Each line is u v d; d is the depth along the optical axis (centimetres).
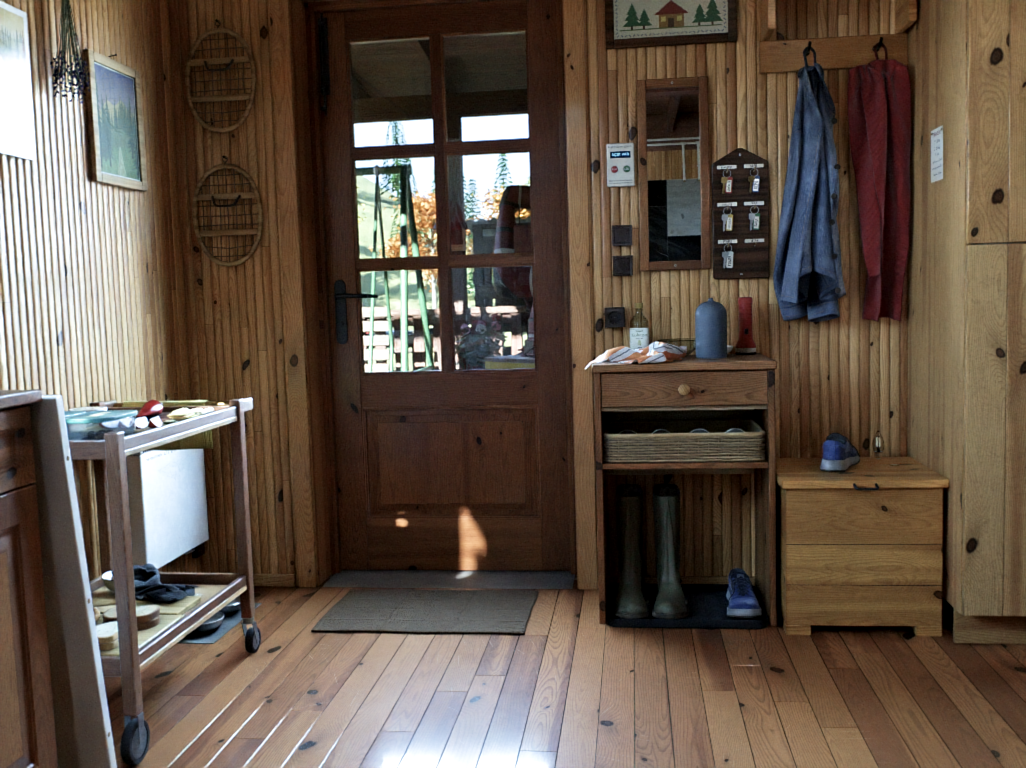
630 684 252.8
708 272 322.9
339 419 361.6
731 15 312.2
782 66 311.9
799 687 247.3
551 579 347.3
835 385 320.9
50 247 266.2
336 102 351.1
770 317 321.7
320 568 351.7
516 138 344.8
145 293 318.0
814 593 283.0
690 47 317.0
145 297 318.0
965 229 259.0
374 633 297.9
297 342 340.5
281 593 342.0
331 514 362.2
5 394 177.4
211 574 280.7
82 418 215.8
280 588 348.1
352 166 353.0
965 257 259.7
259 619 314.3
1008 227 255.8
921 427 301.9
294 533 349.1
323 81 348.9
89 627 197.0
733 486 328.1
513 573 356.4
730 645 278.4
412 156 350.0
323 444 358.0
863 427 321.0
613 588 331.5
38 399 185.7
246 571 278.3
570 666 266.5
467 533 359.4
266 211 339.7
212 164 340.8
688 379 289.5
